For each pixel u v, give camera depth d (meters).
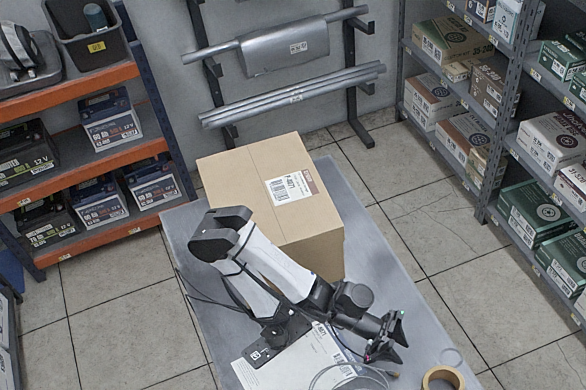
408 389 1.199
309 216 1.214
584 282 2.128
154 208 2.632
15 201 2.192
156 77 2.409
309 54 2.468
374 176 2.841
